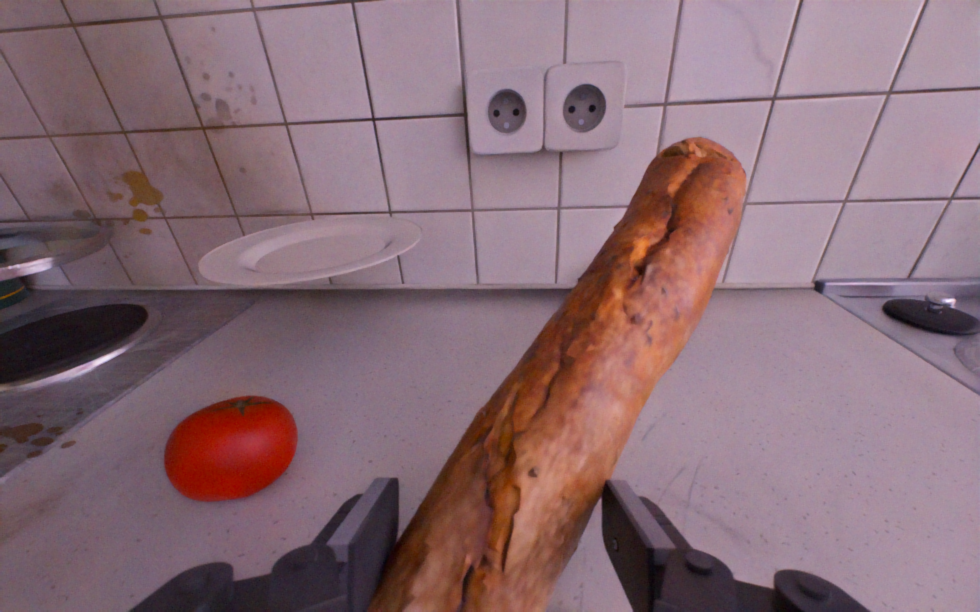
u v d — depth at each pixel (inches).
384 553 4.17
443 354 13.51
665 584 2.76
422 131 15.28
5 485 9.35
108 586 7.17
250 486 8.04
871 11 12.24
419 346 14.05
